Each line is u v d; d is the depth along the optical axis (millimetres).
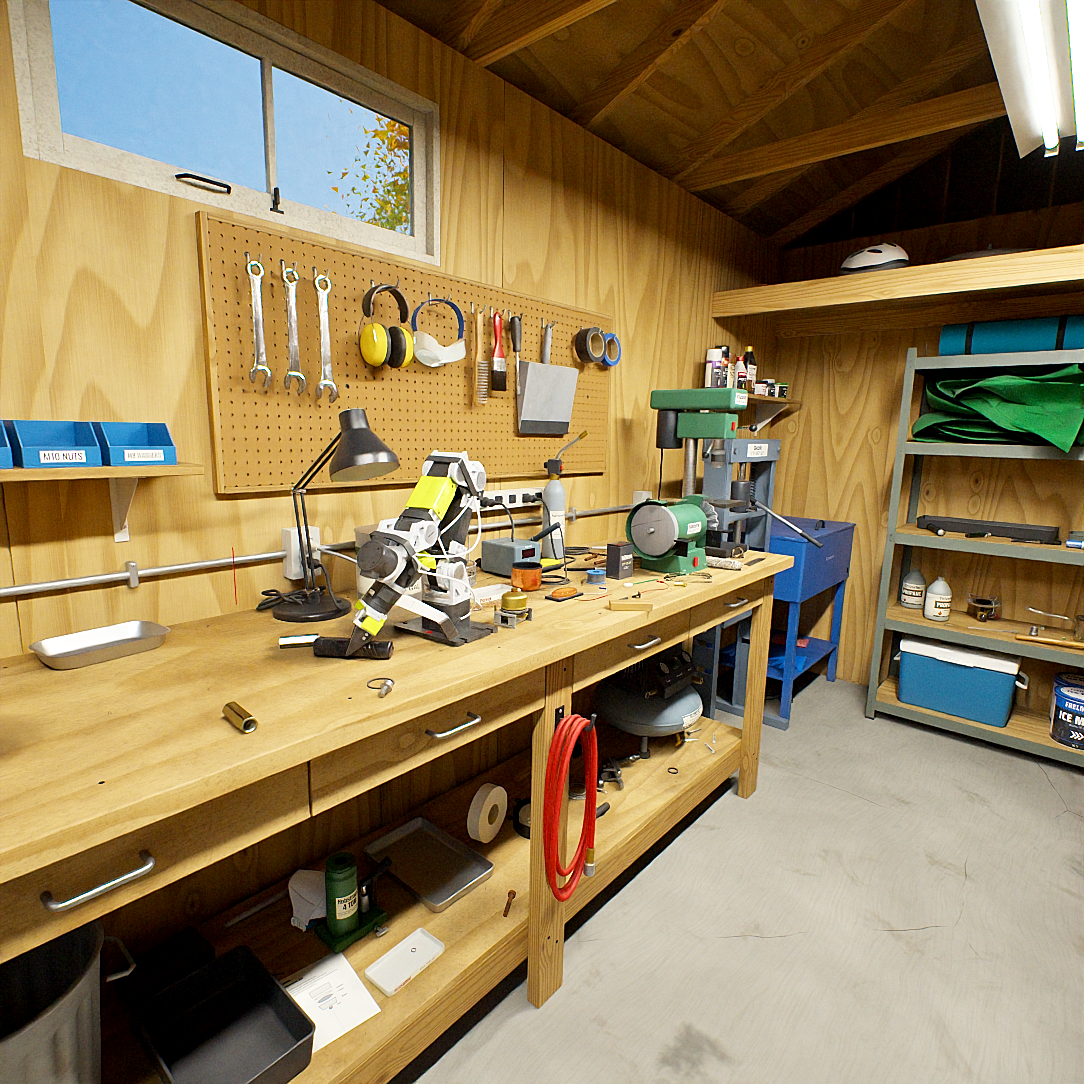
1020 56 1371
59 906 681
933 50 2416
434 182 1688
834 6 2074
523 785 1997
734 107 2410
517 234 1938
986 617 2876
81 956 1021
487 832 1704
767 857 2020
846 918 1772
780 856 2026
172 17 1229
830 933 1717
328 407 1541
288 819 916
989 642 2682
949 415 2813
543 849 1404
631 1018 1455
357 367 1560
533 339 2016
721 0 1829
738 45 2119
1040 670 2919
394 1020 1197
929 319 3012
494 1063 1345
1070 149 2720
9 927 680
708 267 2840
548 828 1324
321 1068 1105
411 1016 1214
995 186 2898
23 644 1150
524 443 2046
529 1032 1416
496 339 1850
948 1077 1337
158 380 1259
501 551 1810
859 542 3362
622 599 1591
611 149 2224
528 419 2004
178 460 1305
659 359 2632
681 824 2180
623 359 2440
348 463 1182
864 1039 1417
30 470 999
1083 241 2657
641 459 2627
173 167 1255
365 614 1125
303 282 1430
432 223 1707
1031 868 1996
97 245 1157
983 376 2772
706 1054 1374
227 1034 1158
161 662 1122
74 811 690
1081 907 1834
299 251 1414
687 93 2268
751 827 2172
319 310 1432
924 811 2288
